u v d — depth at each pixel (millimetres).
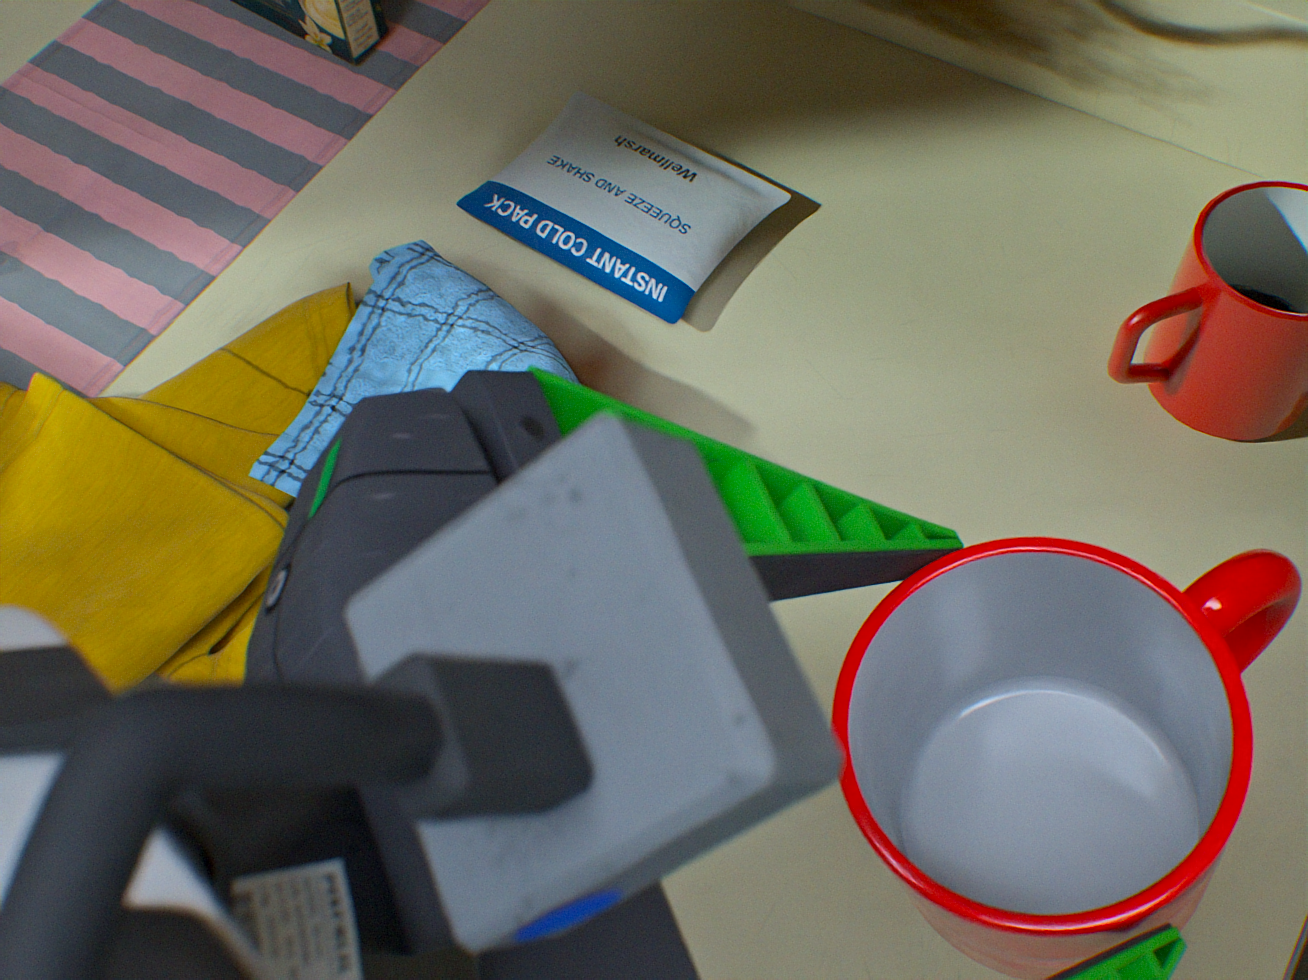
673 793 110
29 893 77
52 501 656
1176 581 624
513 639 121
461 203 756
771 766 108
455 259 748
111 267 757
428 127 803
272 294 742
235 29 857
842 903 555
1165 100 746
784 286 727
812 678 608
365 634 131
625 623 115
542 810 114
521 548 122
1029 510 647
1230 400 634
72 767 79
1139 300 710
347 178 785
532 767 107
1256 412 638
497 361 649
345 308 704
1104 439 666
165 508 644
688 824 111
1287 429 664
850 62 815
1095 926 252
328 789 154
